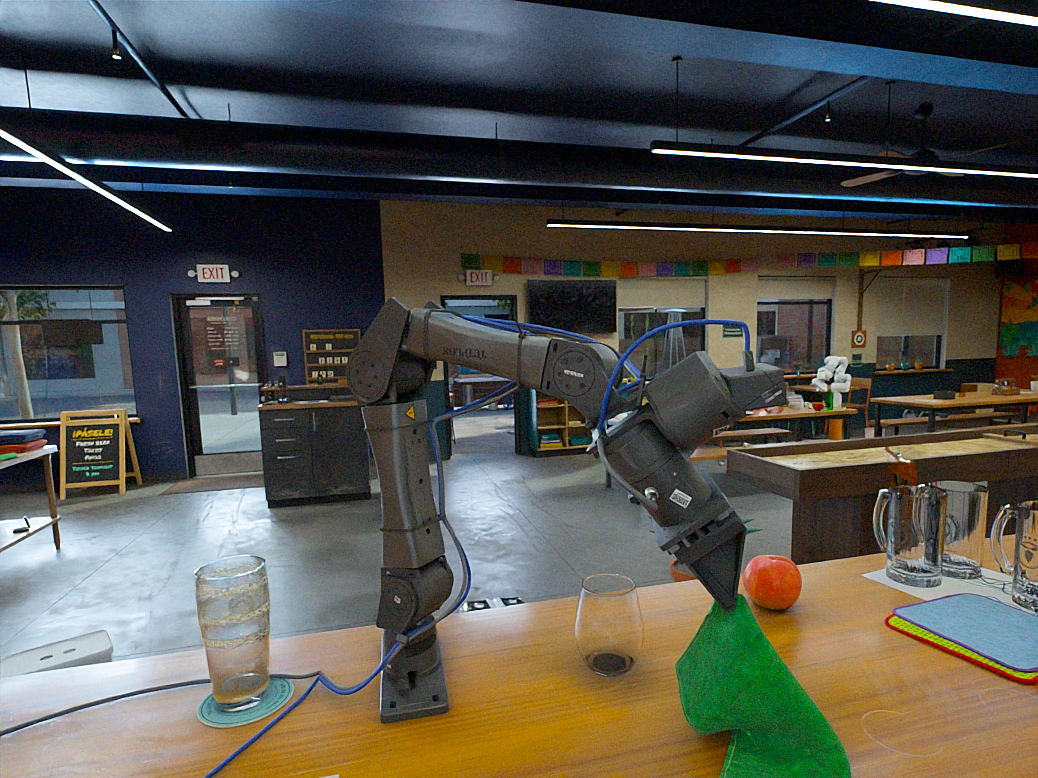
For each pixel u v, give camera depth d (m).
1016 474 3.261
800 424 6.464
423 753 0.586
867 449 3.580
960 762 0.554
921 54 3.349
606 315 7.878
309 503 5.587
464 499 5.634
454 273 7.398
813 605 0.886
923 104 4.639
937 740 0.585
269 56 3.622
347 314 7.119
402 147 4.478
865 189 5.648
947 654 0.741
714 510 0.512
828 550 3.306
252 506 5.579
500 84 4.091
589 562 3.933
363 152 4.415
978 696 0.654
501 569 3.851
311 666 0.753
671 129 5.045
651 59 3.784
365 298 7.153
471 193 6.273
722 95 4.369
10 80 3.853
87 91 4.040
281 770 0.567
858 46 3.238
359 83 4.021
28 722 0.643
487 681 0.709
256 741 0.611
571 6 2.795
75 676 0.744
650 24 2.959
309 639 0.823
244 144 4.202
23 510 5.647
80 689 0.714
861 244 8.939
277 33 3.362
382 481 0.675
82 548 4.489
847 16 3.186
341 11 2.778
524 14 2.841
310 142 4.309
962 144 5.646
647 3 2.890
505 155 4.685
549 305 7.657
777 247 8.564
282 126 4.298
